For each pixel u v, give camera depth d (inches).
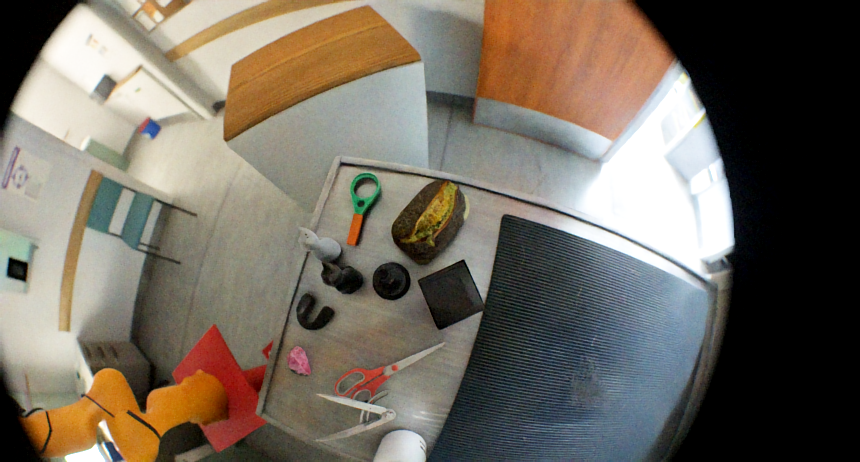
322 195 19.88
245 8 35.46
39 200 27.36
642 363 9.68
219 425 23.79
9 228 17.76
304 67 29.70
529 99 37.55
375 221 18.54
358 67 26.88
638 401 8.84
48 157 26.77
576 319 12.88
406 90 30.28
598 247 13.21
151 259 74.06
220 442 23.27
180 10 32.13
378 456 11.95
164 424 15.17
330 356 17.29
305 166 42.09
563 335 12.97
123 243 61.32
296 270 19.09
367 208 18.73
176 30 39.48
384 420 14.68
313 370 17.37
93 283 51.11
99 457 23.22
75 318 43.92
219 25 39.82
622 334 11.16
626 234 12.38
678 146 24.39
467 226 16.69
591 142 37.73
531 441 11.71
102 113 81.10
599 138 35.03
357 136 38.06
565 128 39.14
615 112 26.04
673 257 9.89
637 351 10.19
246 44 48.43
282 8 35.51
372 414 15.59
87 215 45.33
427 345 15.77
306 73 29.15
